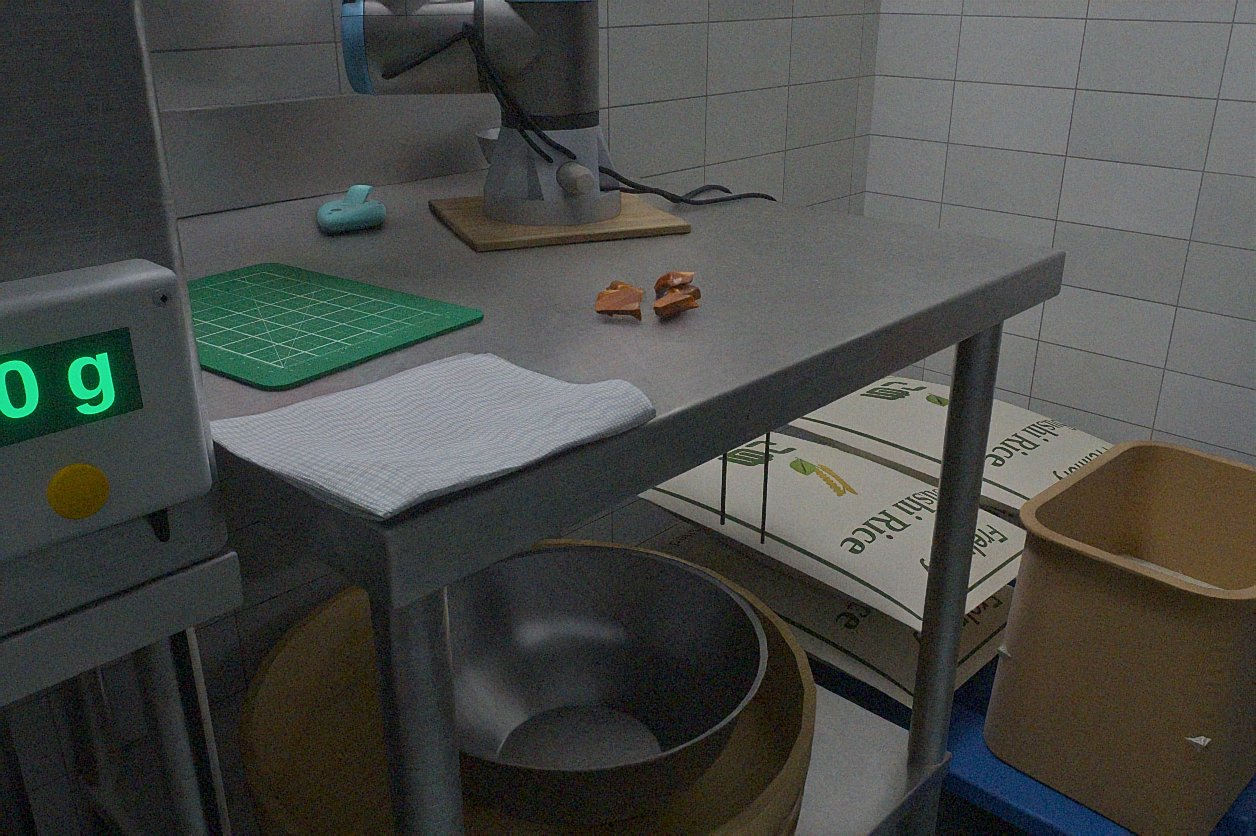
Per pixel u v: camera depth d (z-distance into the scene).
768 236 0.952
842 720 1.158
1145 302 1.643
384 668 0.536
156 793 1.058
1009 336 1.812
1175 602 1.050
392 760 0.558
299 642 1.105
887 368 0.731
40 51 0.401
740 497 1.415
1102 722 1.136
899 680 1.279
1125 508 1.376
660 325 0.715
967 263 0.864
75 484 0.413
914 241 0.934
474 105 1.237
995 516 1.443
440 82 0.934
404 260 0.876
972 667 1.317
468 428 0.538
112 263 0.433
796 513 1.370
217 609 0.518
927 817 1.119
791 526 1.355
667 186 1.173
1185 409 1.644
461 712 1.088
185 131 1.007
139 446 0.432
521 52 0.916
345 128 1.126
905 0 1.778
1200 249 1.568
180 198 1.020
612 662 1.169
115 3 0.415
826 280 0.817
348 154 1.136
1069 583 1.128
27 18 0.395
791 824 0.960
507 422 0.534
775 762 1.068
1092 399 1.742
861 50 1.805
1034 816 1.167
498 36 0.910
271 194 1.085
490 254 0.894
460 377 0.603
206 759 0.563
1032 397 1.813
